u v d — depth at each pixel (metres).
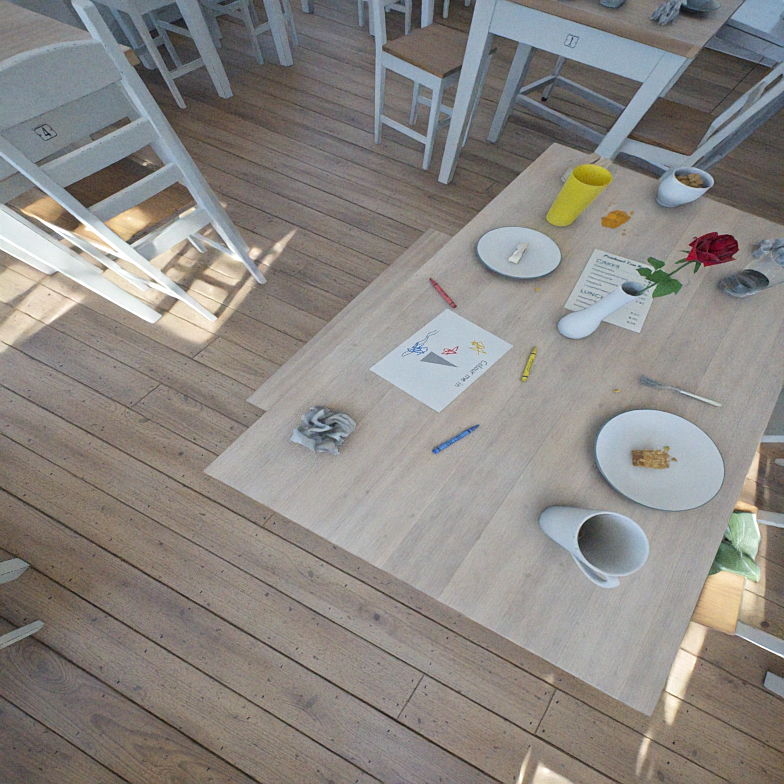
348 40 2.109
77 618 0.939
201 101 1.802
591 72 2.147
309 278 1.416
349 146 1.741
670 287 0.334
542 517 0.407
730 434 0.476
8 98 0.530
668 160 1.241
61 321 1.272
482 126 1.873
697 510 0.433
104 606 0.953
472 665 0.954
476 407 0.467
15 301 1.291
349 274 1.438
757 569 0.654
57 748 0.839
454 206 1.627
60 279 1.339
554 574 0.395
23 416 1.133
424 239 0.953
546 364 0.500
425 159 1.654
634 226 0.619
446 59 1.302
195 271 1.394
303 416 0.418
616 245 0.598
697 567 0.408
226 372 1.238
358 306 0.856
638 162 1.664
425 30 1.371
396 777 0.858
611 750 0.904
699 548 0.416
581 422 0.469
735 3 0.992
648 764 0.898
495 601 0.381
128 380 1.203
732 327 0.547
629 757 0.901
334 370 0.475
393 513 0.409
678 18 0.934
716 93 2.147
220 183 1.586
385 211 1.586
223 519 1.054
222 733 0.868
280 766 0.852
